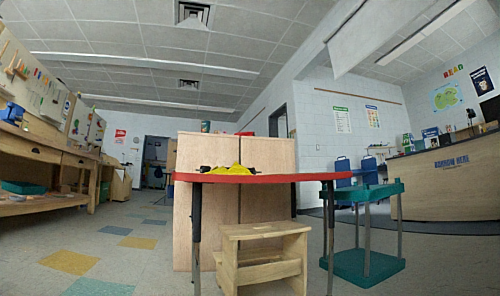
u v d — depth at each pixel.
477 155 0.999
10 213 0.712
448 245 0.765
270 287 0.815
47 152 1.200
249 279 0.649
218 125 7.983
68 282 0.542
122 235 1.456
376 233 1.465
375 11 1.839
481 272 0.368
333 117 3.772
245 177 0.689
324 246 1.051
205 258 1.029
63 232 1.116
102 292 0.569
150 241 1.445
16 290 0.315
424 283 0.520
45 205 1.109
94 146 3.176
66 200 1.430
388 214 2.092
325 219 1.112
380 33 1.789
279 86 4.378
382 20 1.751
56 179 1.894
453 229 0.963
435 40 2.892
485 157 0.925
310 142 3.443
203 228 1.096
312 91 3.848
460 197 1.071
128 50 3.585
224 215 1.157
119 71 4.319
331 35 2.596
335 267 0.882
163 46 3.543
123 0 2.437
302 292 0.665
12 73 1.114
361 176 3.487
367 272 0.698
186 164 1.209
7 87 1.117
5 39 1.004
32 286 0.392
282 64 4.136
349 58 2.278
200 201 0.690
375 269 0.740
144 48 3.558
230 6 2.700
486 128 2.407
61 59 3.552
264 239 1.157
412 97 4.452
